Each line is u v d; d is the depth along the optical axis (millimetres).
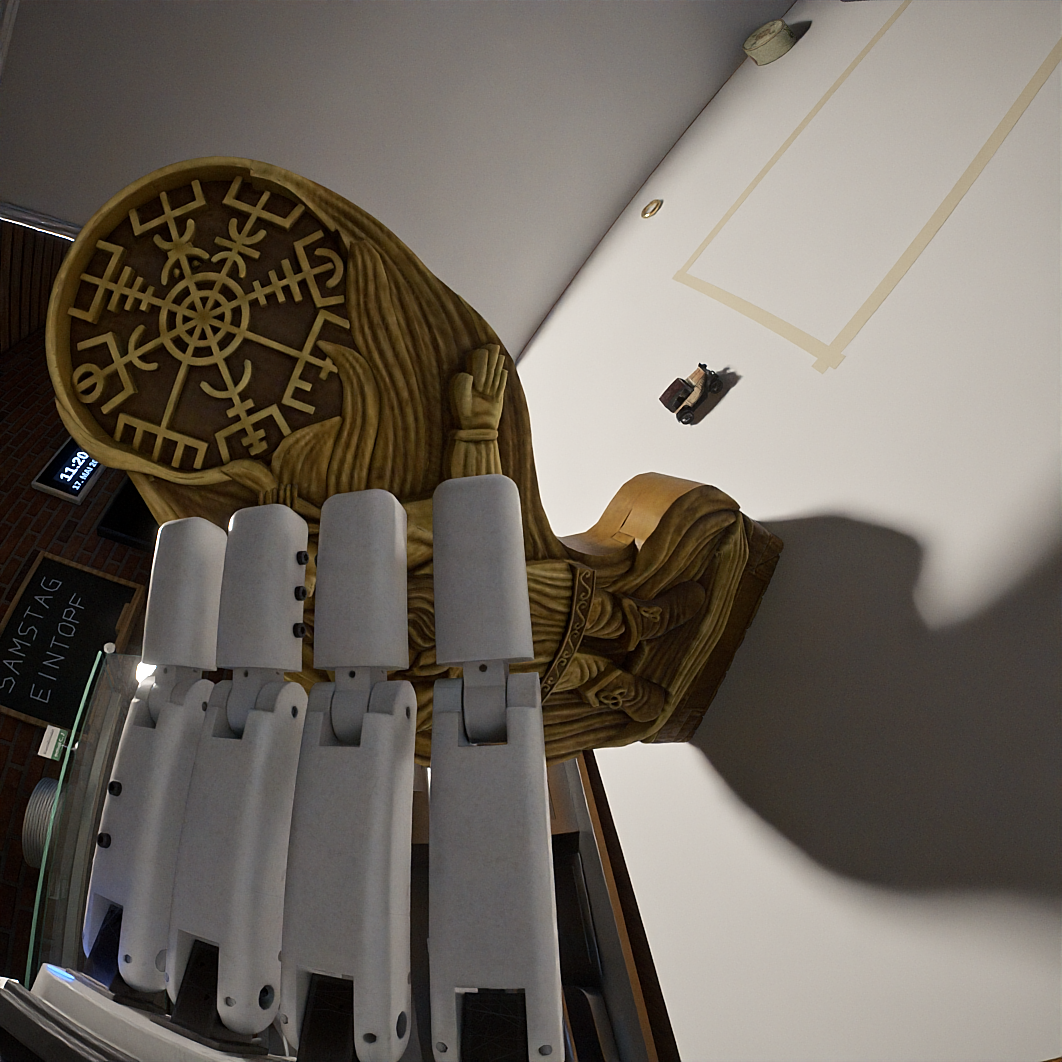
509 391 171
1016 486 138
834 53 255
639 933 883
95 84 252
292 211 116
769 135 333
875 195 224
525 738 53
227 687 63
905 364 202
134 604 1162
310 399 141
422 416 158
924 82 172
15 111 218
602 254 574
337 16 304
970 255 162
